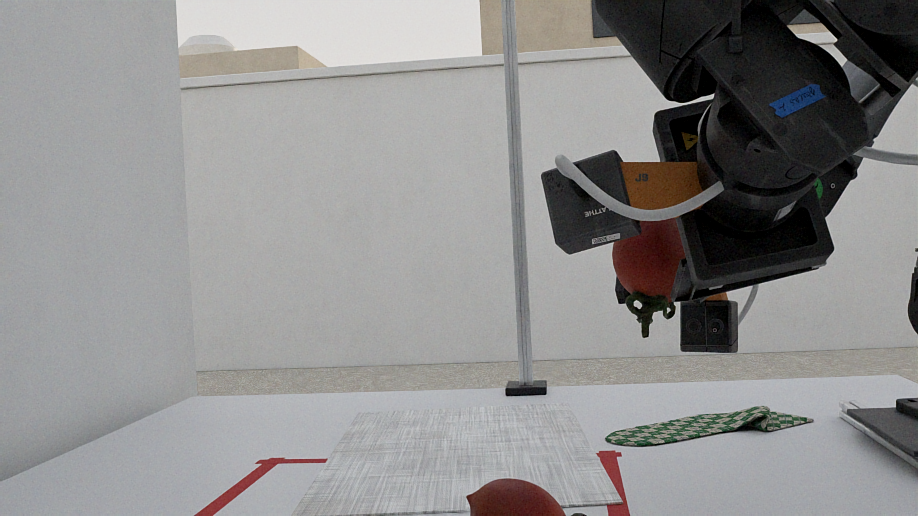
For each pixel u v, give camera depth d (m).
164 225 1.421
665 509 0.724
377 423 1.115
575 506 0.744
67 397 1.119
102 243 1.225
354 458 0.940
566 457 0.901
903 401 0.922
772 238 0.466
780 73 0.368
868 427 0.880
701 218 0.473
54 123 1.118
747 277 0.461
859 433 0.941
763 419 0.981
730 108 0.379
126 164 1.304
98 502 0.821
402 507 0.759
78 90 1.178
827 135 0.357
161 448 1.038
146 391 1.333
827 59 0.372
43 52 1.099
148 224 1.366
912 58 0.384
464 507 0.751
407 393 1.336
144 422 1.202
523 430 1.035
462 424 1.085
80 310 1.160
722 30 0.376
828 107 0.361
